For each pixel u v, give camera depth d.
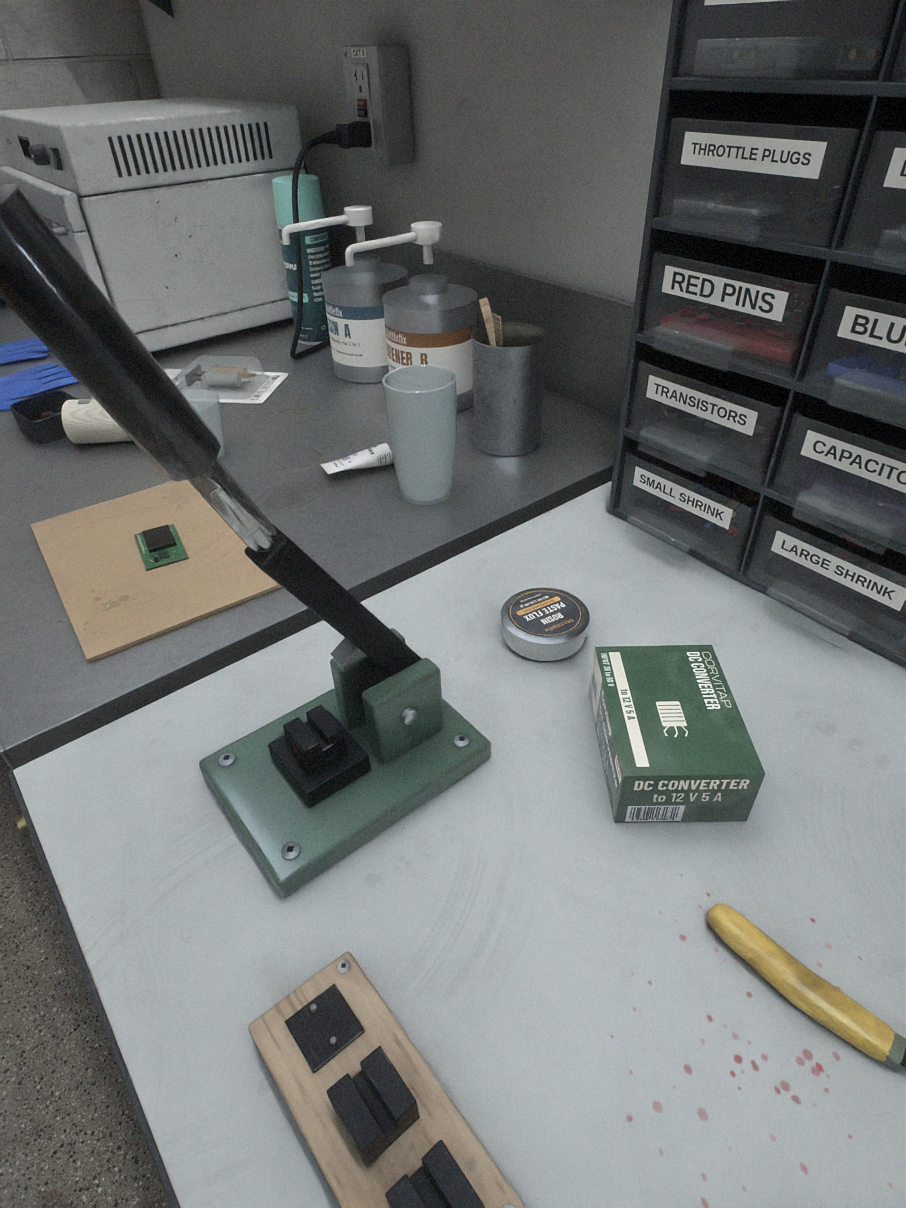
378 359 0.861
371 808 0.377
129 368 0.225
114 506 0.656
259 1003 0.318
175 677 0.492
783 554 0.504
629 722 0.385
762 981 0.319
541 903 0.350
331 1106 0.269
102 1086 1.081
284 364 0.942
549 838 0.378
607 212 0.699
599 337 0.757
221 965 0.331
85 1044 1.127
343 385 0.879
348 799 0.382
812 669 0.472
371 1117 0.251
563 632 0.474
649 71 0.609
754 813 0.387
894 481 0.423
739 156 0.416
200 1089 0.292
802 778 0.404
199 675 0.504
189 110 0.895
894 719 0.436
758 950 0.318
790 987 0.306
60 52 1.251
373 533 0.615
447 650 0.496
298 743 0.372
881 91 0.352
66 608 0.539
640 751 0.370
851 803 0.390
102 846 0.382
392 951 0.334
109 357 0.219
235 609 0.538
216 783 0.393
